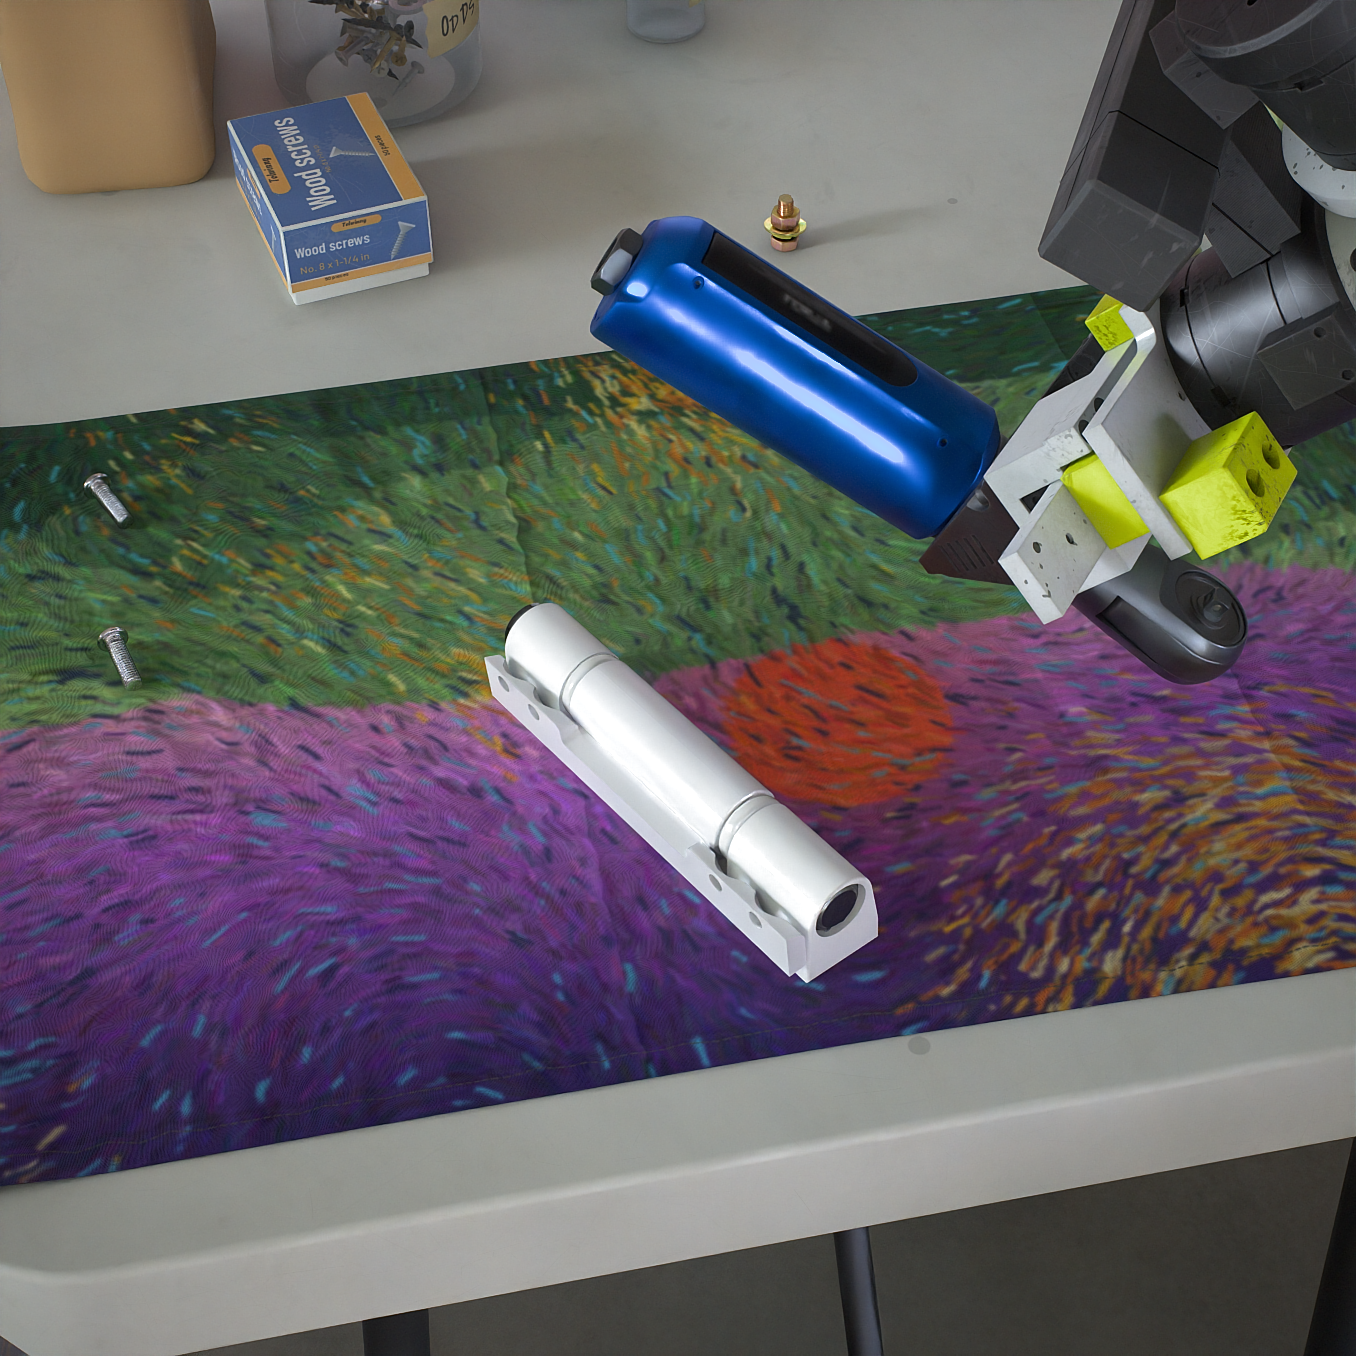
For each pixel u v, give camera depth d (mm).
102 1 881
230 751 721
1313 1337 1060
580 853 691
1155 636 697
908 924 671
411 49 1013
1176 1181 1476
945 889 680
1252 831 695
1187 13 537
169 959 664
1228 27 522
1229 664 704
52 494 805
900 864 687
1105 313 630
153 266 902
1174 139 558
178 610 766
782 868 645
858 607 764
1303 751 717
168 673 745
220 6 1040
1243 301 601
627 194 934
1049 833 694
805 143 959
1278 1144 666
